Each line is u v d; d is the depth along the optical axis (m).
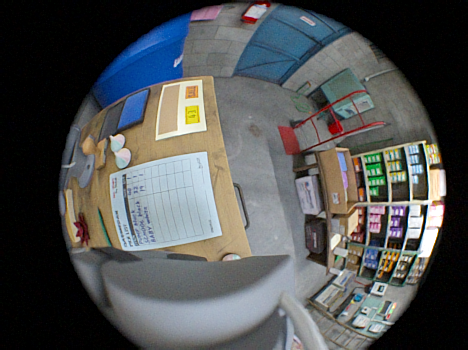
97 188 0.092
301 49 0.627
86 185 0.068
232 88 1.124
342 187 0.845
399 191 0.973
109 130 0.096
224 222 0.204
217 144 0.205
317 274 1.584
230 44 0.523
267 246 1.205
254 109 1.227
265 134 1.263
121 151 0.110
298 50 0.658
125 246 0.116
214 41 0.424
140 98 0.118
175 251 0.165
